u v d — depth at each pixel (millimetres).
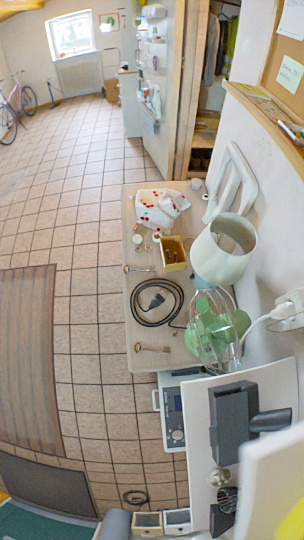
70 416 1074
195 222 826
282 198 386
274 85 262
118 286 1430
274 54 202
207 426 315
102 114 2423
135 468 931
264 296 515
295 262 372
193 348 617
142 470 925
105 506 750
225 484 250
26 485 741
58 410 1083
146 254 770
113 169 1885
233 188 597
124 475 902
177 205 844
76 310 1362
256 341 560
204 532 498
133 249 778
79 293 1408
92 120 2353
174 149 1590
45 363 1206
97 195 1750
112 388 1167
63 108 2654
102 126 2259
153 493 832
